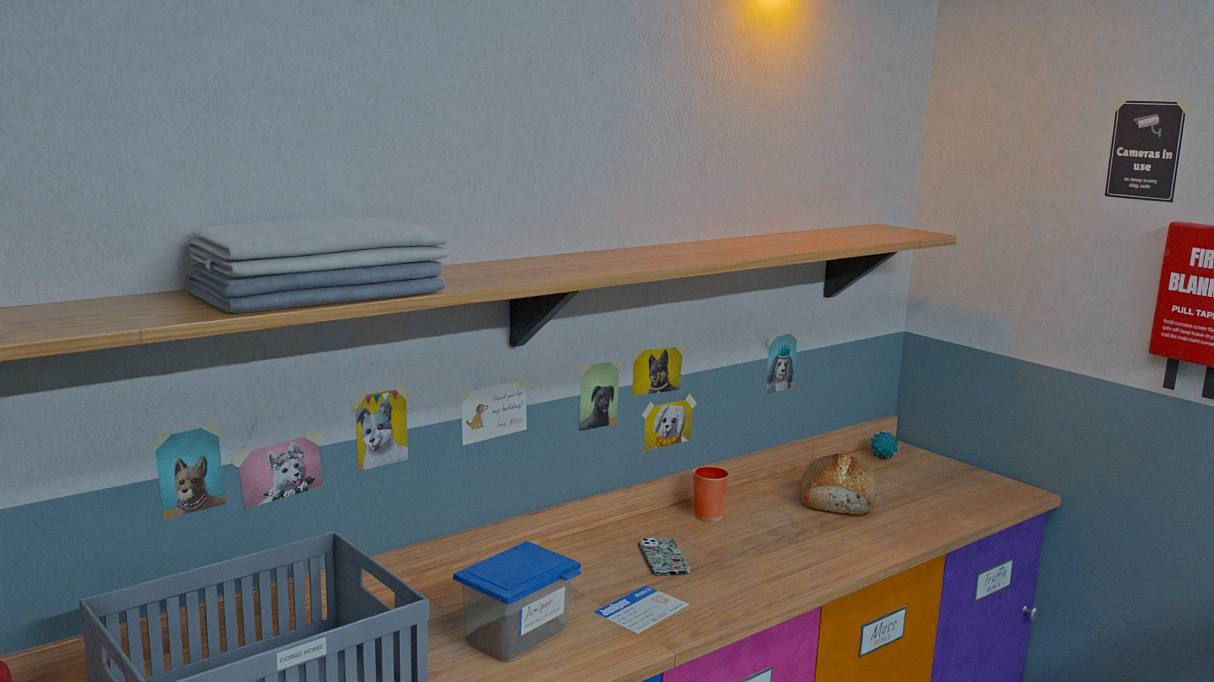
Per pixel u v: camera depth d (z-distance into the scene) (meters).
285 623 1.757
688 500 2.456
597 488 2.295
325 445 1.870
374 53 1.772
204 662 1.677
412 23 1.803
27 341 1.329
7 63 1.449
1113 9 2.330
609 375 2.246
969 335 2.716
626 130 2.136
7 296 1.510
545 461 2.189
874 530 2.325
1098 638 2.546
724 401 2.487
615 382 2.261
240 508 1.796
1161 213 2.306
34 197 1.504
